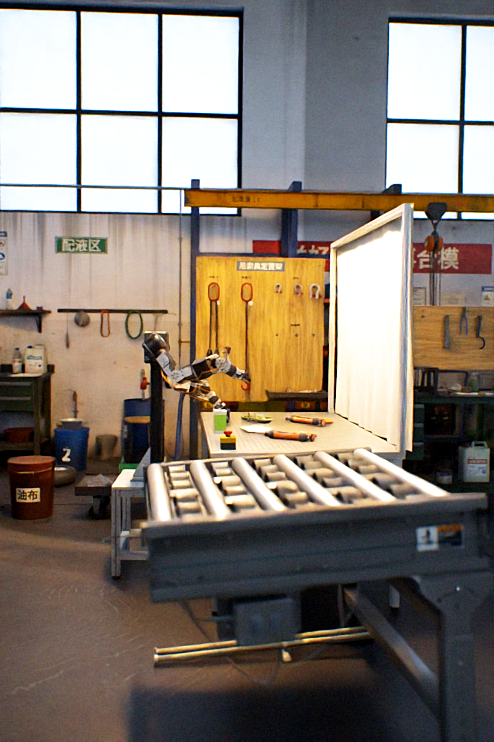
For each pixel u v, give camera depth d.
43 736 2.264
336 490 2.281
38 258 7.059
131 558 3.672
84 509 5.097
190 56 7.187
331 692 2.556
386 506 1.914
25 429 6.983
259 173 7.148
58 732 2.287
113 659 2.795
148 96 7.183
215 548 1.900
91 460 6.981
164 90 7.190
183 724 2.340
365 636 2.858
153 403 3.832
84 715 2.389
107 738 2.257
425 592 1.910
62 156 7.163
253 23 7.063
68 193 7.187
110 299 7.125
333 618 3.212
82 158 7.177
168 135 7.217
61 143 7.156
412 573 1.934
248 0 7.048
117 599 3.413
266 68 7.095
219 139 7.250
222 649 2.786
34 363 6.923
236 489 2.309
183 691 2.553
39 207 7.177
